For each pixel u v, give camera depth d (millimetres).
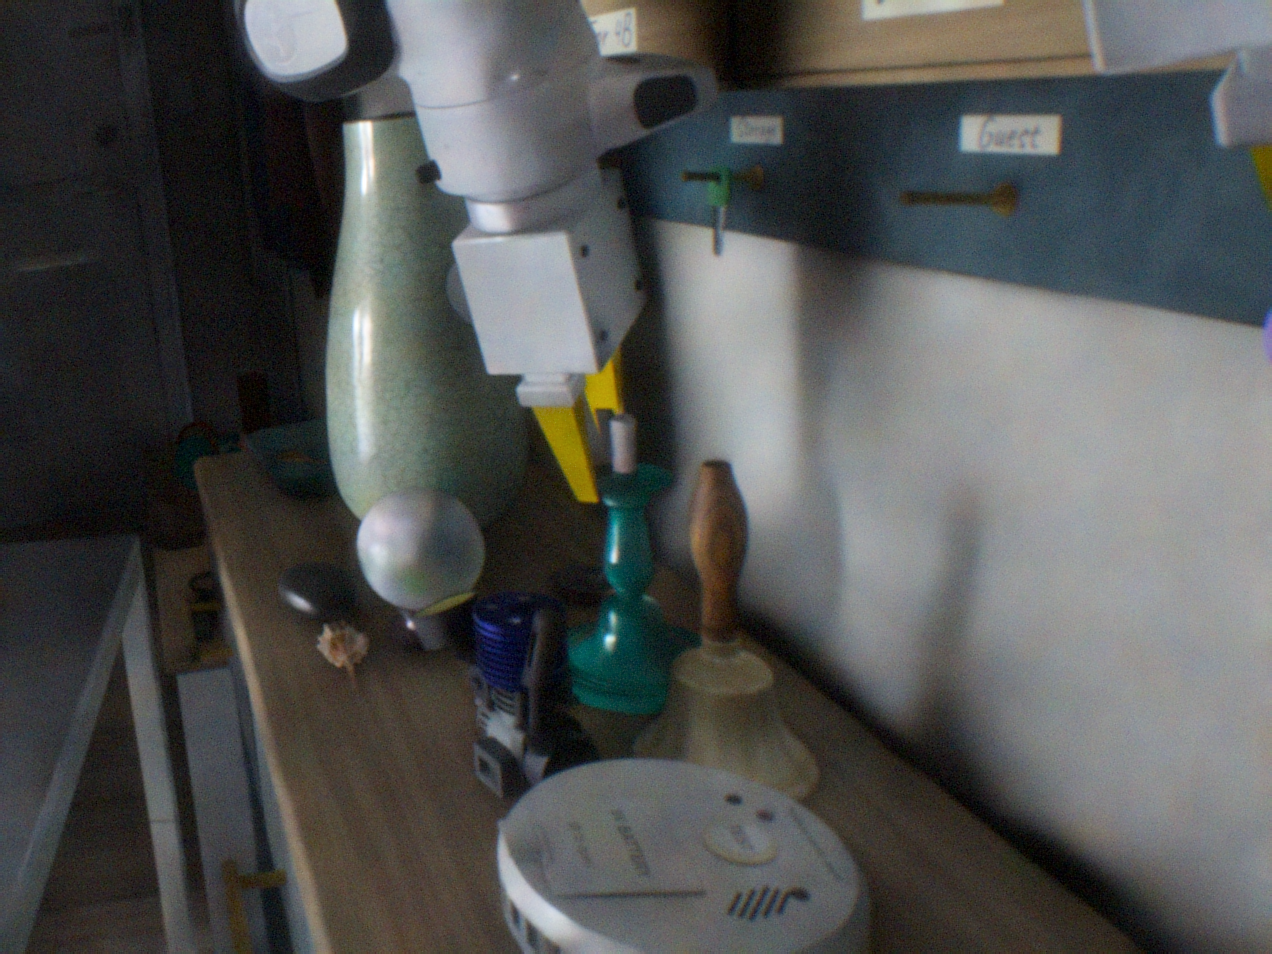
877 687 608
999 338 488
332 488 1024
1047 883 469
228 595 866
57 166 3241
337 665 721
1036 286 451
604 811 485
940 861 489
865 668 617
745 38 555
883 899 473
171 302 3317
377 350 779
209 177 3254
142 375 3385
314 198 1730
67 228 3281
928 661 564
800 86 517
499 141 531
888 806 527
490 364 606
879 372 570
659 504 842
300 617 799
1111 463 440
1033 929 447
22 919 672
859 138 542
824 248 583
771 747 544
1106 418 440
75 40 3161
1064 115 425
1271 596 384
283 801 603
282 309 2678
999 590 509
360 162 778
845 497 613
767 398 676
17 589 1094
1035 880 471
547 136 525
